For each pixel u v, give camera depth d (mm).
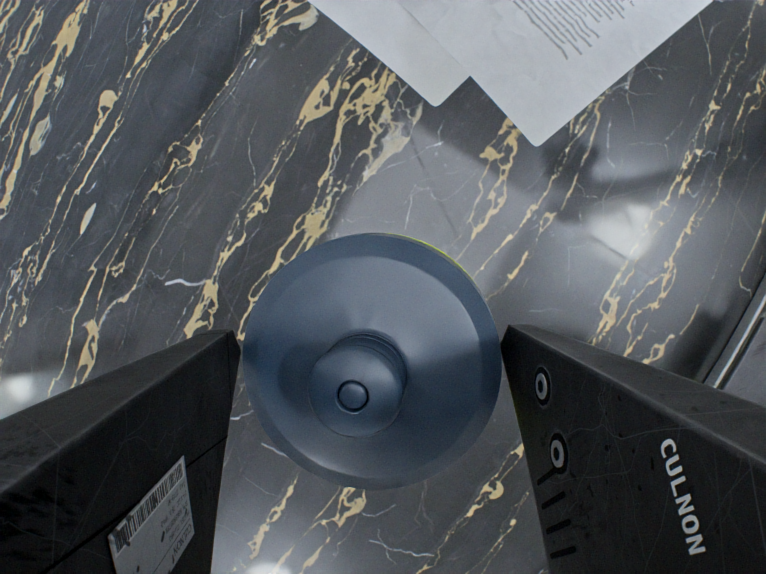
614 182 308
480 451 331
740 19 286
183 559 67
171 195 340
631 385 61
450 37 310
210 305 343
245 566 358
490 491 332
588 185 310
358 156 324
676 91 297
